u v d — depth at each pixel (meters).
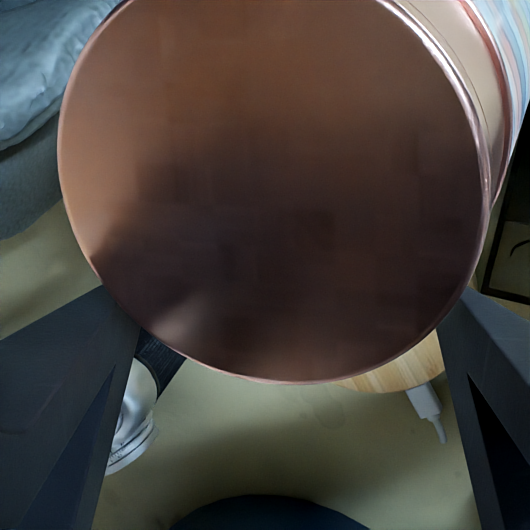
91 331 0.133
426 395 0.453
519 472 0.136
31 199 0.317
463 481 0.479
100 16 0.252
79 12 0.248
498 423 0.141
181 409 0.509
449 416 0.466
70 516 0.130
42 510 0.130
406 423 0.474
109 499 0.550
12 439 0.101
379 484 0.494
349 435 0.487
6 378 0.118
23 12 0.252
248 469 0.513
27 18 0.249
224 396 0.498
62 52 0.243
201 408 0.505
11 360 0.123
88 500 0.136
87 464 0.135
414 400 0.456
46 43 0.243
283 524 0.478
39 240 0.490
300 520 0.484
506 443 0.139
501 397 0.131
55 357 0.124
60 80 0.245
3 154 0.288
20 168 0.299
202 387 0.499
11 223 0.314
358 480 0.496
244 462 0.512
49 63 0.242
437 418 0.457
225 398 0.498
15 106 0.241
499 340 0.134
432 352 0.442
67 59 0.244
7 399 0.113
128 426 0.420
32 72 0.241
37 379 0.118
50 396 0.114
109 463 0.469
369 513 0.503
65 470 0.134
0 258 0.501
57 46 0.243
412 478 0.487
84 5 0.250
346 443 0.489
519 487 0.135
